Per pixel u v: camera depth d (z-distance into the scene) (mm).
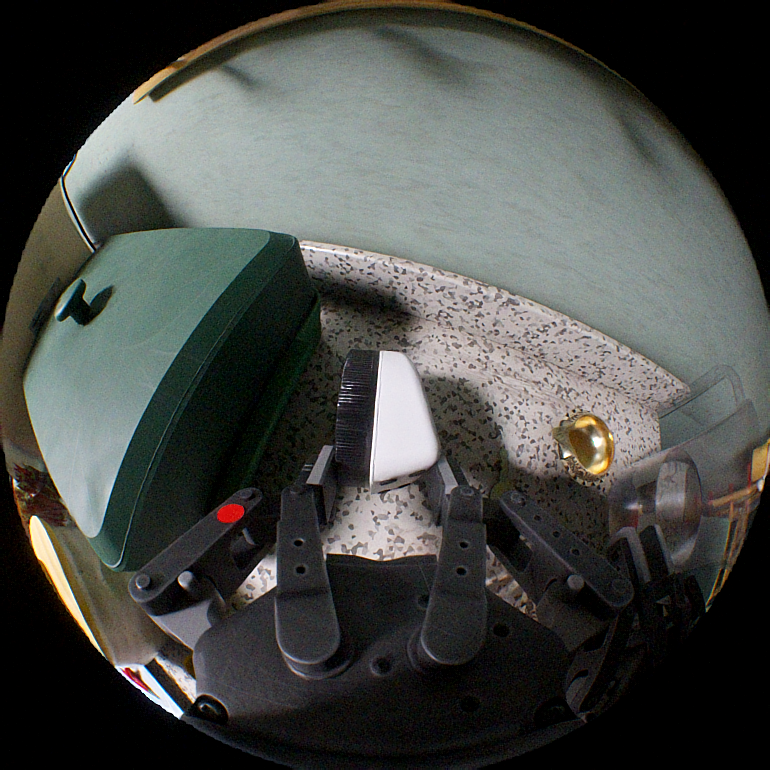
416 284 201
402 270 193
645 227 94
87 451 64
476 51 50
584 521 161
